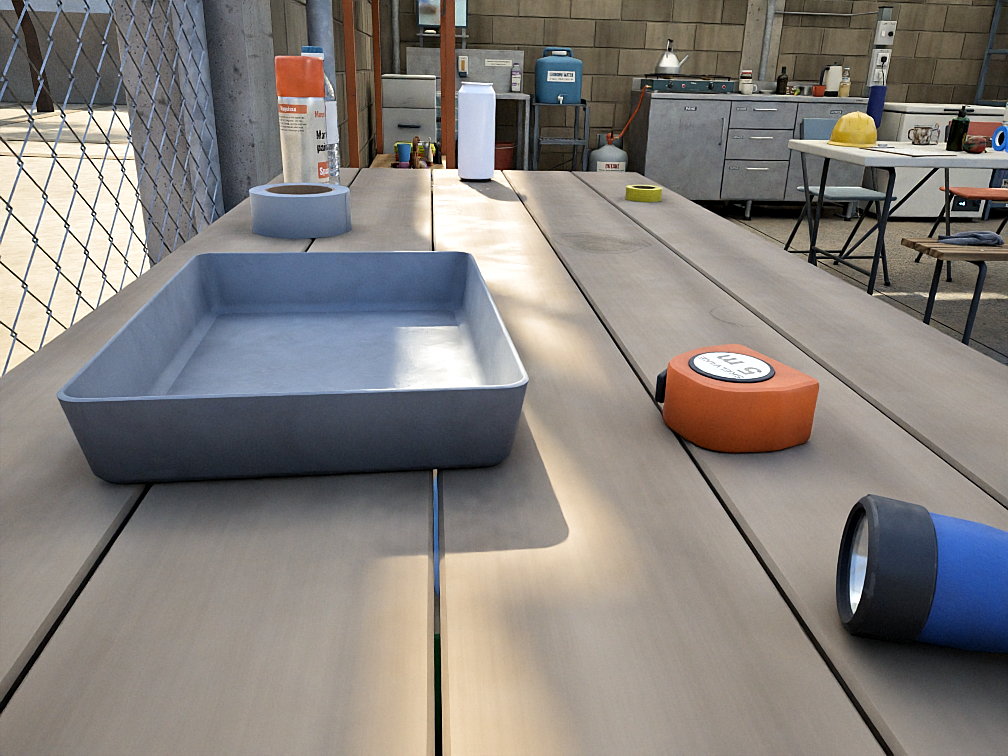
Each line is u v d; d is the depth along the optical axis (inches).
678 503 14.98
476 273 23.43
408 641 11.19
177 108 65.97
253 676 10.48
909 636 10.74
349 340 22.76
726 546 13.66
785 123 226.86
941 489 15.77
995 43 254.00
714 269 32.88
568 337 24.05
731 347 18.96
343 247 34.87
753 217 242.41
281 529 13.78
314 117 42.75
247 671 10.56
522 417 18.46
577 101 228.05
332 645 11.08
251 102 66.41
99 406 13.99
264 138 71.01
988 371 22.24
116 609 11.67
